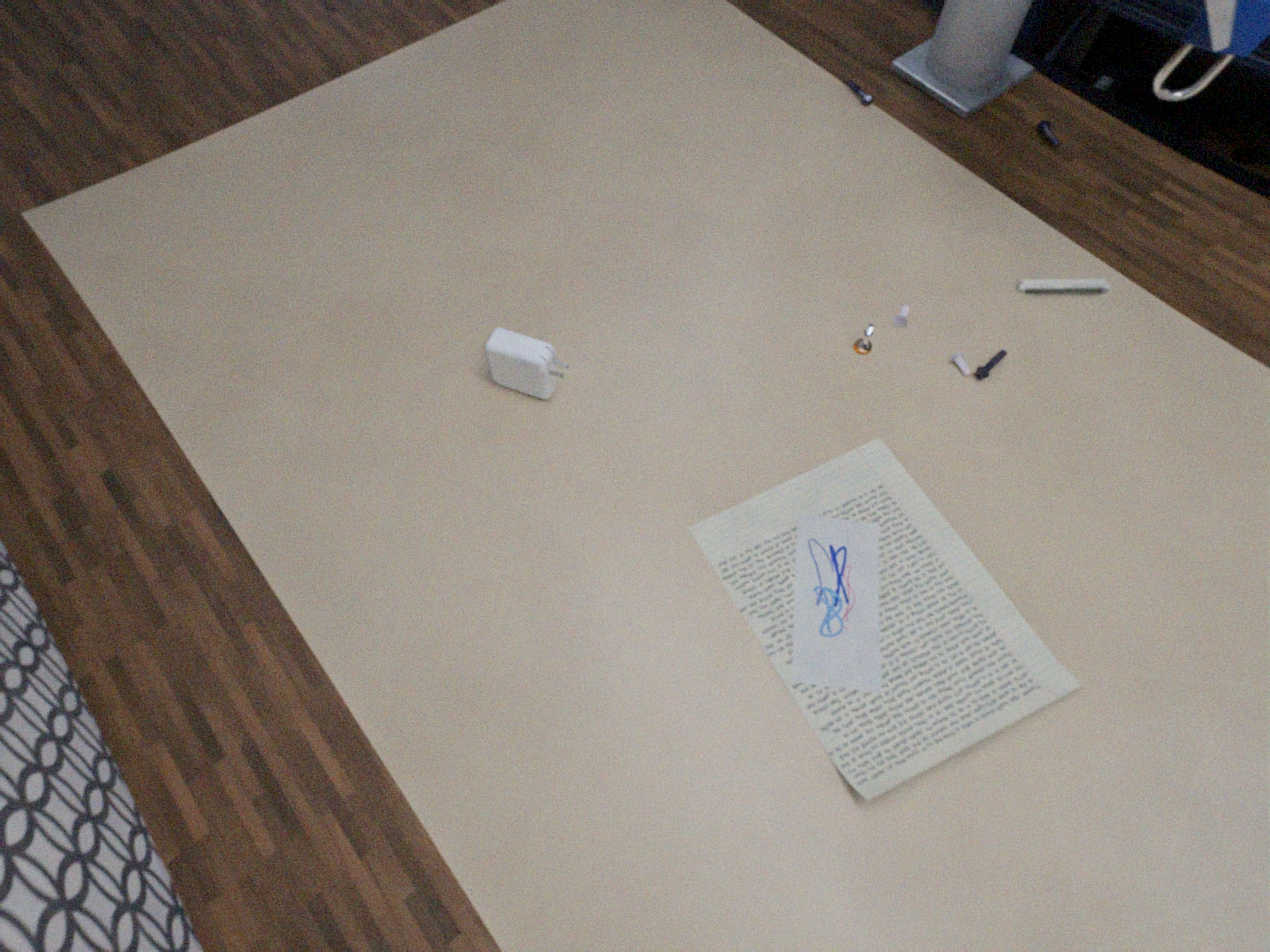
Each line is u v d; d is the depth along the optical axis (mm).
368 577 778
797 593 767
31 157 1044
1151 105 2104
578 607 763
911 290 943
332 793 688
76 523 807
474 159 1047
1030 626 754
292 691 728
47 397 876
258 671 737
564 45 1153
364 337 913
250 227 991
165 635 753
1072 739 707
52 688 687
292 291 944
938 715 714
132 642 750
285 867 662
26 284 949
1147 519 805
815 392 877
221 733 712
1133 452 840
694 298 939
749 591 769
